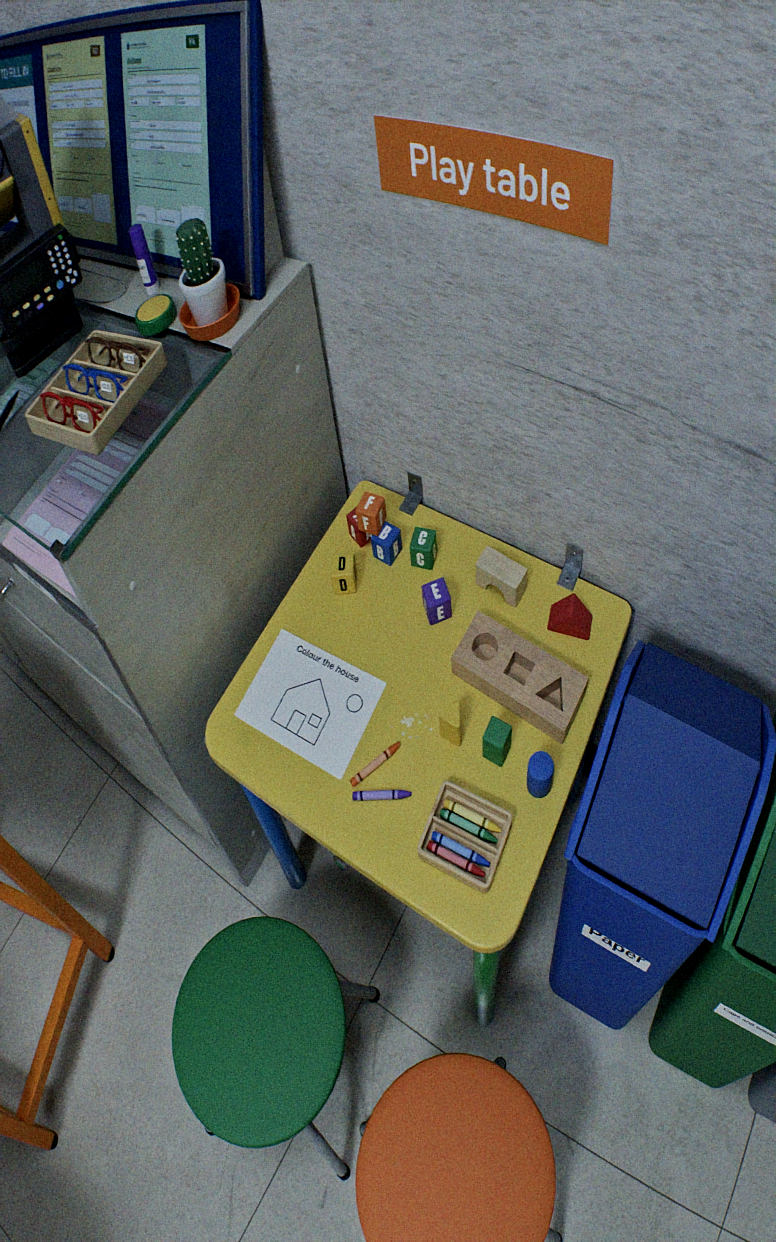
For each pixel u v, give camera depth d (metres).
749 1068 0.944
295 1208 1.115
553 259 0.836
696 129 0.634
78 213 1.186
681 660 0.939
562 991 1.218
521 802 0.949
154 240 1.099
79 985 1.378
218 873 1.485
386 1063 1.239
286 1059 1.010
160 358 0.953
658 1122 1.103
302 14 0.809
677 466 0.906
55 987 1.379
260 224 0.972
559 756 0.976
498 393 1.025
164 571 0.977
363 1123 1.158
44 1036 1.194
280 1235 1.091
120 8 0.952
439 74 0.766
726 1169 1.033
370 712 1.056
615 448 0.954
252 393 1.042
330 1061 1.003
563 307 0.870
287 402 1.127
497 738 0.955
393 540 1.177
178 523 0.976
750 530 0.888
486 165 0.807
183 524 0.986
